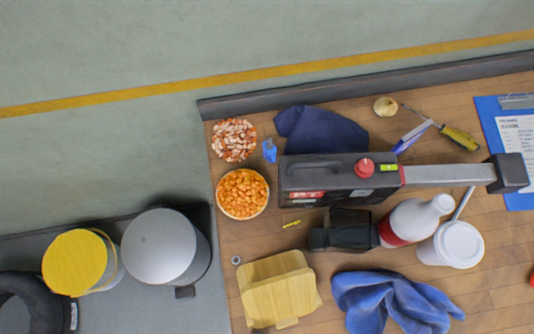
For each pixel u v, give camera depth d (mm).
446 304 738
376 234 740
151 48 666
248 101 863
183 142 1063
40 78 689
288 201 776
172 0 571
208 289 1632
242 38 684
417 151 892
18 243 1702
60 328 1425
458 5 702
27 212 1406
